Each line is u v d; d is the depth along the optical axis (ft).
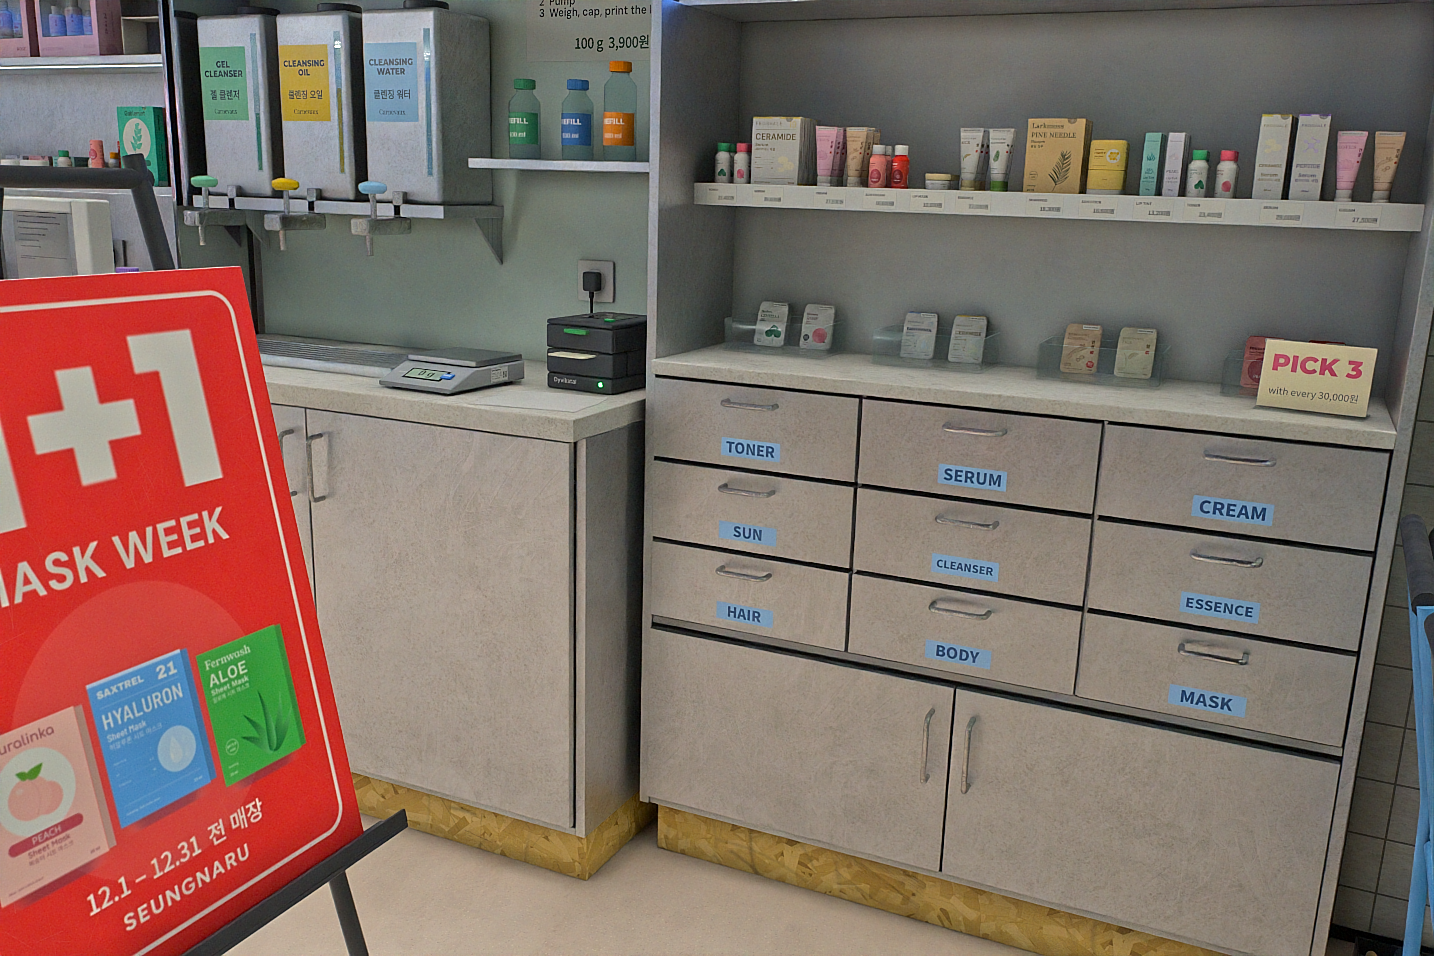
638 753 7.876
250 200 8.652
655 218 6.937
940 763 6.827
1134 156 6.776
